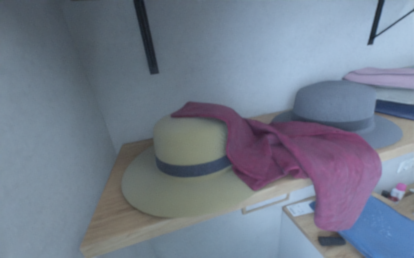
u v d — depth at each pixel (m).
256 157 0.296
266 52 0.500
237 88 0.517
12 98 0.188
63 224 0.223
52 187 0.218
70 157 0.270
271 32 0.482
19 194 0.172
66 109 0.287
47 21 0.288
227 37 0.455
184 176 0.279
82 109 0.343
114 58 0.403
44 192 0.204
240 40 0.467
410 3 0.574
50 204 0.209
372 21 0.560
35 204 0.188
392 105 0.467
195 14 0.415
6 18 0.204
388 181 0.996
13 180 0.169
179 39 0.425
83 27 0.367
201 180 0.277
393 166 0.947
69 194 0.248
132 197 0.268
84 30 0.369
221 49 0.462
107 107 0.438
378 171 0.294
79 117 0.325
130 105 0.452
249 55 0.489
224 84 0.501
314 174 0.265
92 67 0.398
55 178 0.227
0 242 0.146
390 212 0.661
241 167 0.271
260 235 0.843
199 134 0.260
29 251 0.170
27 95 0.210
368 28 0.565
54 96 0.263
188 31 0.424
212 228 0.726
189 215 0.226
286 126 0.412
